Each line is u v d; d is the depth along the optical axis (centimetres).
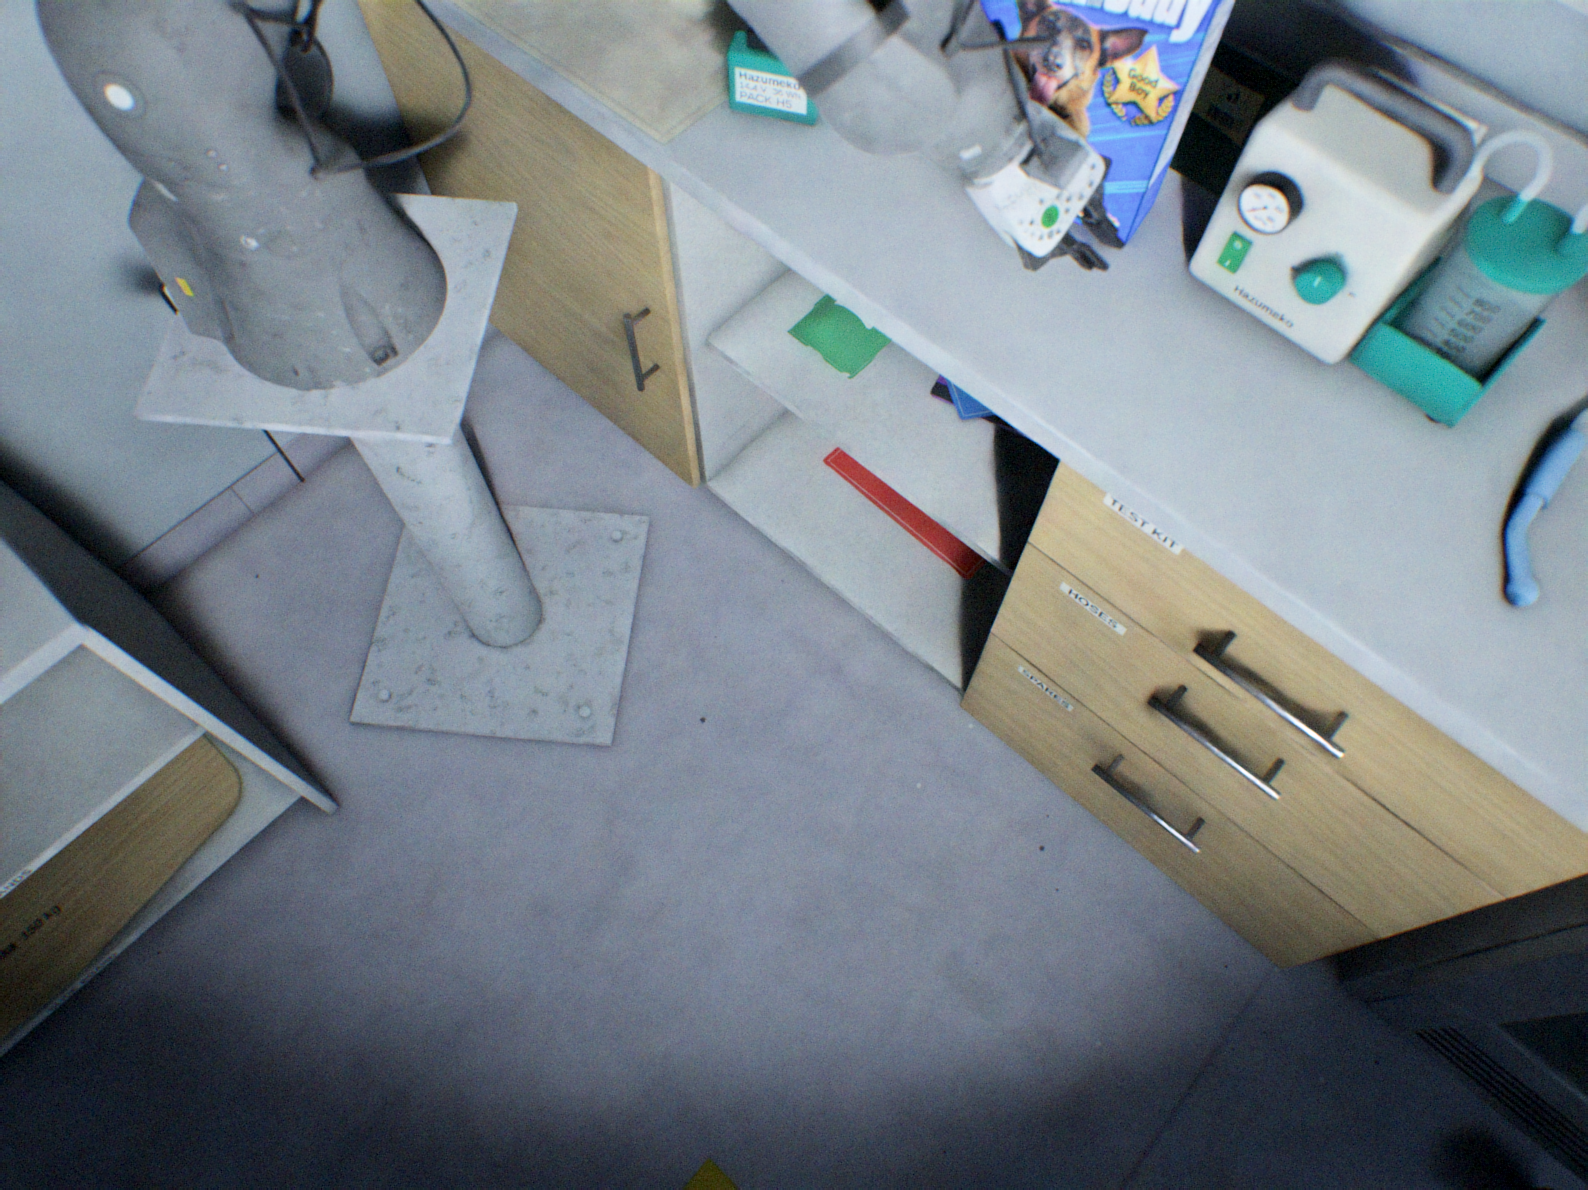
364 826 177.7
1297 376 109.5
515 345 221.4
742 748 184.7
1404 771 107.7
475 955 169.1
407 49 153.1
